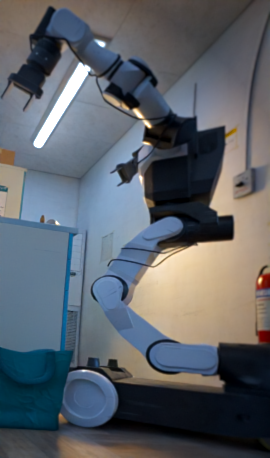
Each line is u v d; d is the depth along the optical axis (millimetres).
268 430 1027
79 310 3596
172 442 1039
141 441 1017
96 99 2921
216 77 2287
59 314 1392
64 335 1382
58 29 1056
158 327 2418
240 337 1794
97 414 1144
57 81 2763
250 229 1835
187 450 960
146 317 2561
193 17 2267
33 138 3493
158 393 1121
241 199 1920
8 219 1419
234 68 2171
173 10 2228
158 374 2348
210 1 2207
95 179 3806
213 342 1952
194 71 2503
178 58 2499
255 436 1027
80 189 4173
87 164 3917
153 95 1144
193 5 2214
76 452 844
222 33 2349
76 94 2859
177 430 1231
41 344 1355
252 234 1819
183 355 1224
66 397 1200
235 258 1897
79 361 3491
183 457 885
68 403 1193
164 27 2308
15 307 1359
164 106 1198
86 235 3791
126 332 1372
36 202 4059
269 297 1494
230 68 2200
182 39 2378
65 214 4110
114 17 2256
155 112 1197
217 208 2074
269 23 2067
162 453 905
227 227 1299
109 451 879
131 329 1366
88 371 1173
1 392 1041
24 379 1032
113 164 3453
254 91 1993
